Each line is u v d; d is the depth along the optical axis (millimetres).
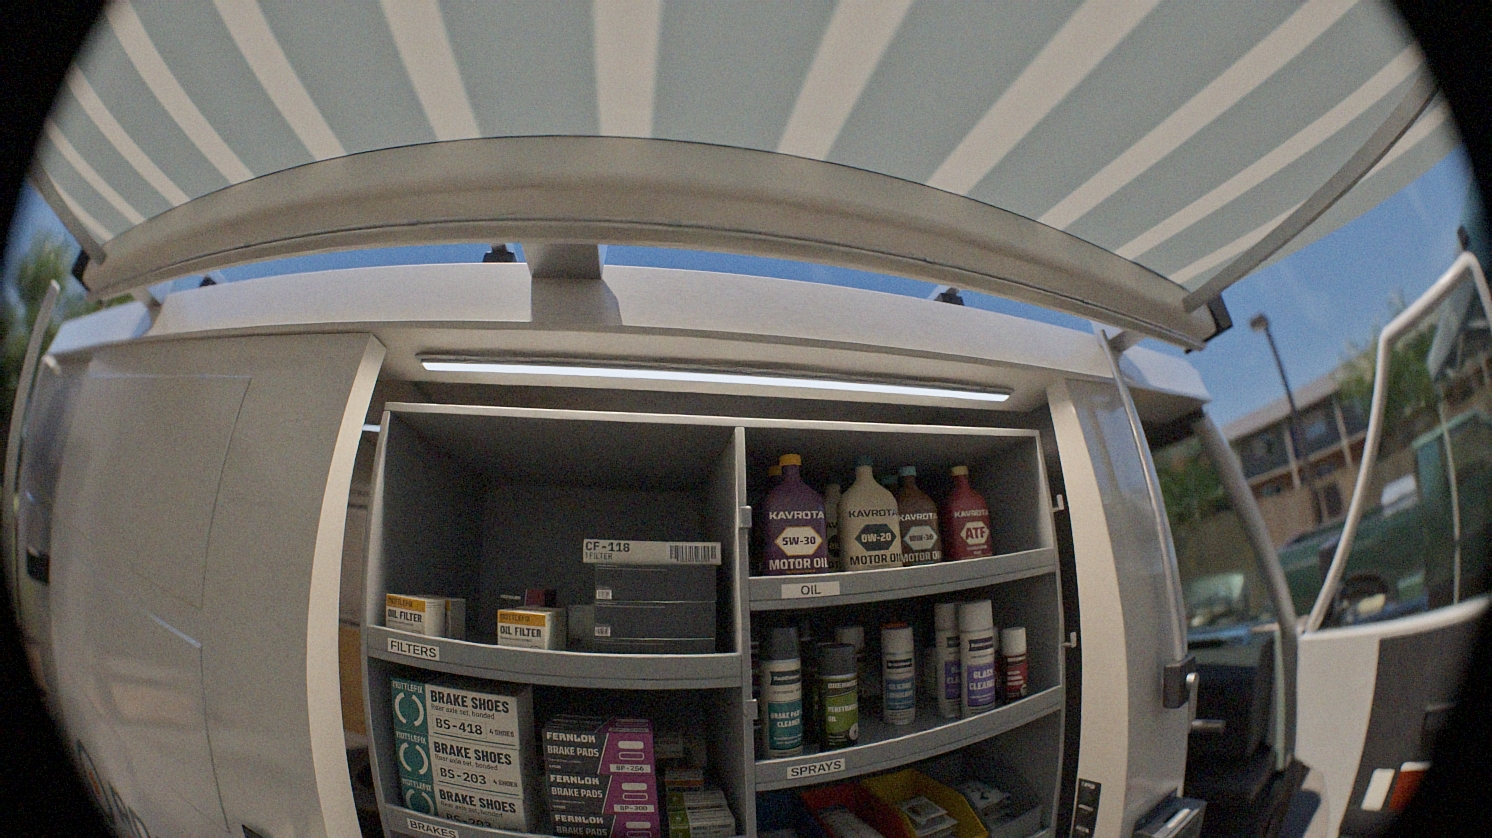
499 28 327
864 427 767
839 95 459
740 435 718
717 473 898
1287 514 3836
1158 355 1023
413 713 486
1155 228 600
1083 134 445
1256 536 909
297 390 488
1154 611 619
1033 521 833
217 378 440
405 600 545
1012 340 840
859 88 446
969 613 742
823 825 650
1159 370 967
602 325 629
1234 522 4921
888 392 872
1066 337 911
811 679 727
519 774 497
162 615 254
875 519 750
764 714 627
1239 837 478
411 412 617
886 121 495
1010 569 734
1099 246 698
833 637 1141
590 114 479
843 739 614
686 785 672
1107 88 358
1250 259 516
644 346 678
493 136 488
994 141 500
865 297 811
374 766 410
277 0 159
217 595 324
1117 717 546
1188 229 572
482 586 1001
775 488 753
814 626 913
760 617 897
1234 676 880
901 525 840
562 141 507
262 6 151
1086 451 743
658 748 789
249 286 554
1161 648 590
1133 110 374
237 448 420
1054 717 665
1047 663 723
